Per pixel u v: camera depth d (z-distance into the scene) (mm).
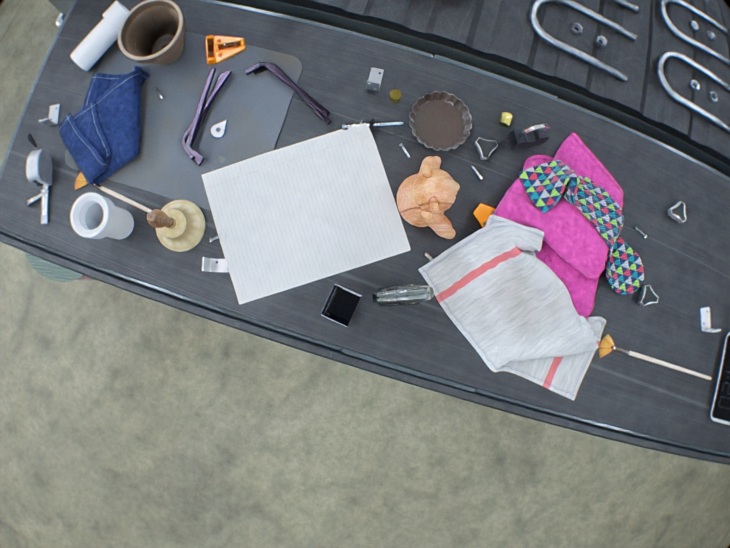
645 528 1790
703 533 1788
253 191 918
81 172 918
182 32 837
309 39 931
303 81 928
